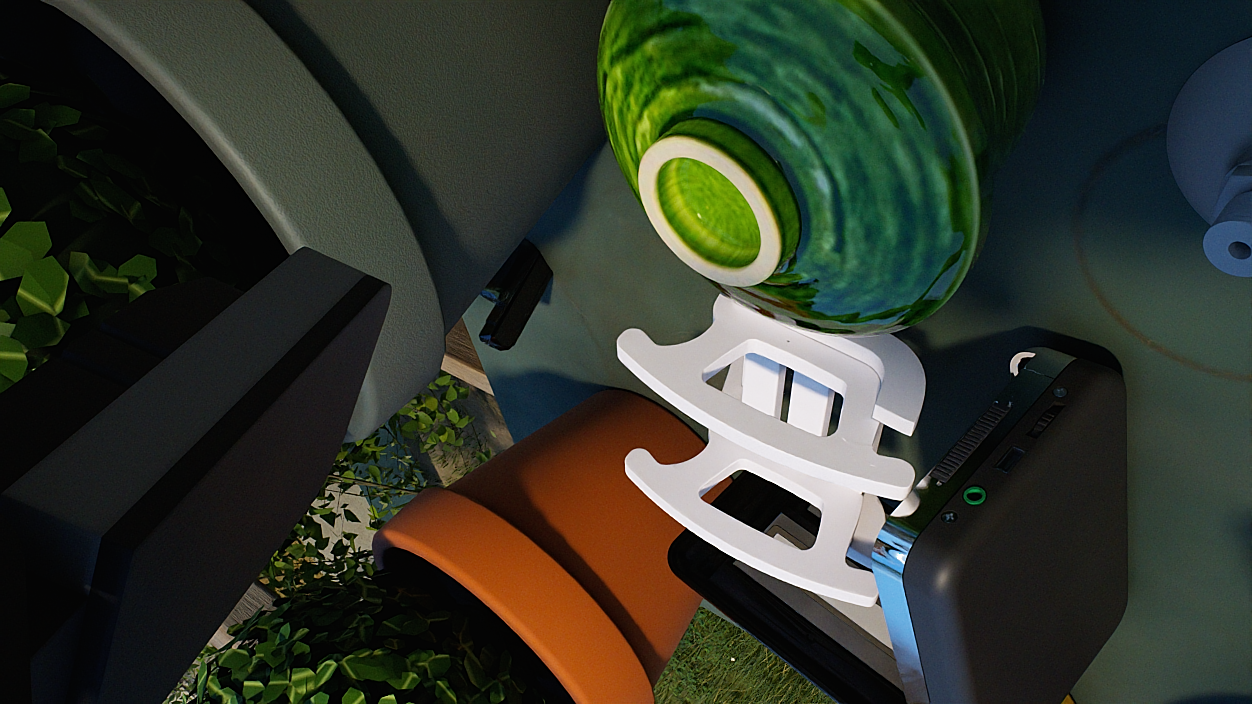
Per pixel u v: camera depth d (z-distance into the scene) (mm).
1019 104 218
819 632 364
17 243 211
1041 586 285
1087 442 273
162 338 73
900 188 194
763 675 3977
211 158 283
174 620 65
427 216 274
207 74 237
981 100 204
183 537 59
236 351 68
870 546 319
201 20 240
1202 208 238
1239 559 304
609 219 399
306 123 244
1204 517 303
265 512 76
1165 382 282
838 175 197
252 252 308
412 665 370
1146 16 225
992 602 266
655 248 391
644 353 286
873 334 233
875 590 304
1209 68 221
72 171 224
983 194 196
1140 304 271
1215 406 276
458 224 286
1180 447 292
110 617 54
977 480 261
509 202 304
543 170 315
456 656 382
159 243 237
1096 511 293
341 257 252
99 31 238
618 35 219
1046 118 255
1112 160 251
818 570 308
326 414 82
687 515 320
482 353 548
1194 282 257
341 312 76
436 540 403
